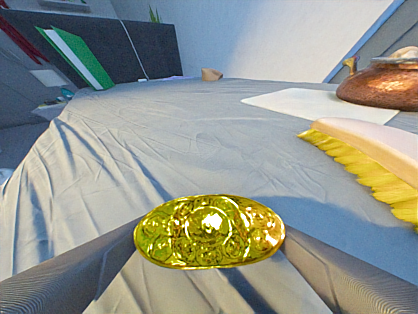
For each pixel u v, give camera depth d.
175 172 0.129
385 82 0.203
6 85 1.378
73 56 0.544
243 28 0.635
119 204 0.103
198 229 0.056
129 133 0.209
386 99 0.210
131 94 0.539
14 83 1.398
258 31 0.594
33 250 0.080
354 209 0.088
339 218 0.084
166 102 0.382
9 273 0.072
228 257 0.050
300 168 0.124
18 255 0.078
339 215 0.085
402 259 0.066
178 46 1.116
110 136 0.210
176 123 0.240
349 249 0.070
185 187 0.113
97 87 0.676
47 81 0.898
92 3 1.544
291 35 0.516
